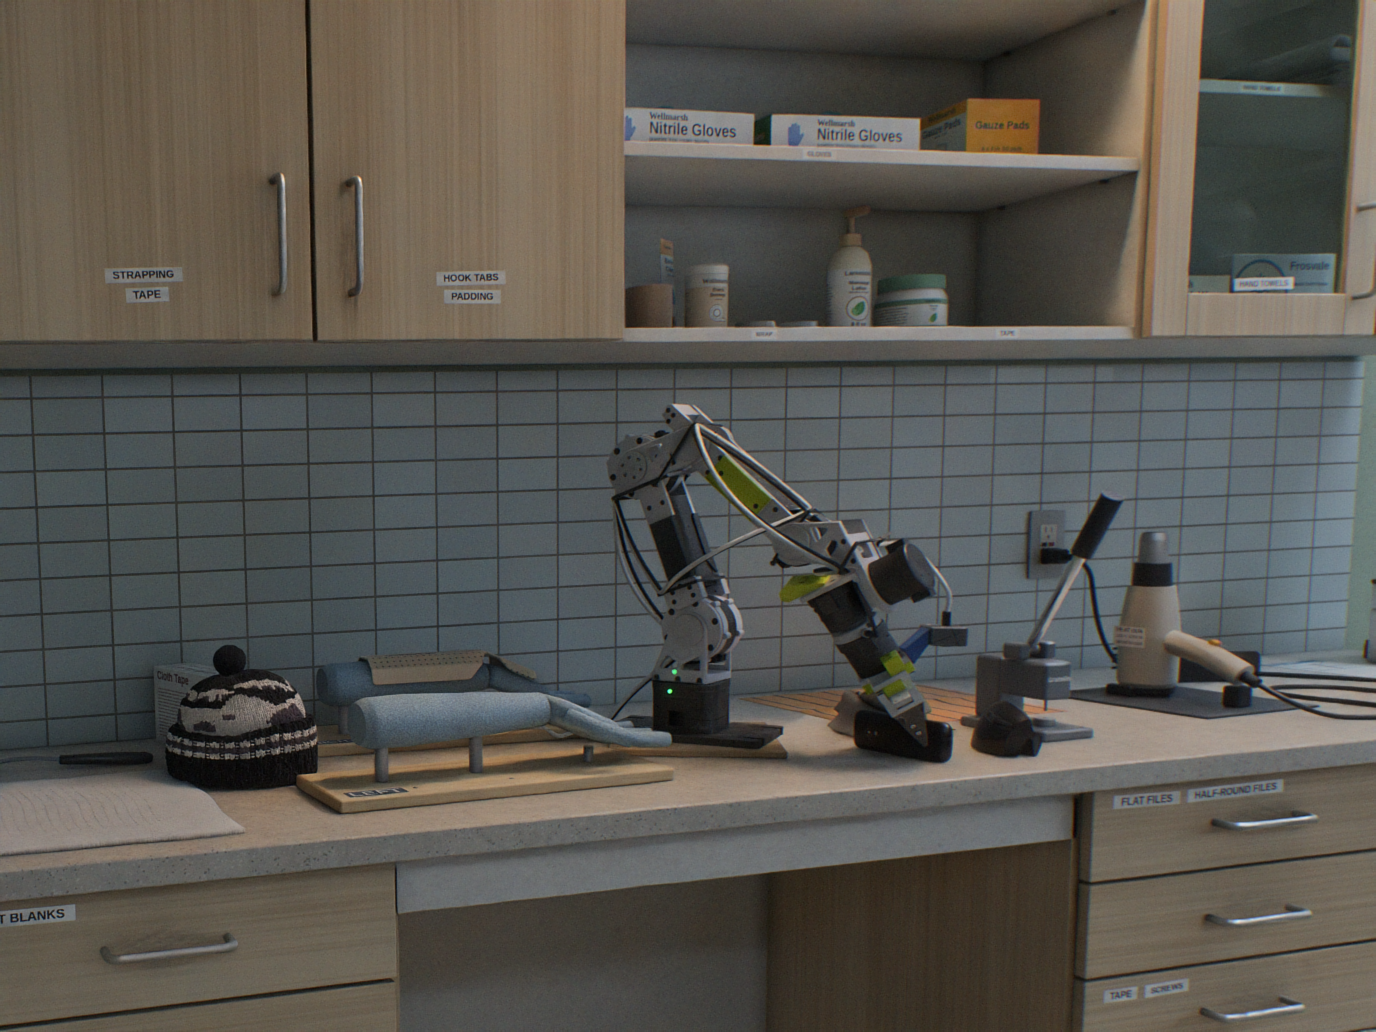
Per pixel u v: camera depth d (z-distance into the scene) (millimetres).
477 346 1790
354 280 1676
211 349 1721
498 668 1927
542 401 2103
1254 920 1716
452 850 1448
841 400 2230
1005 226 2197
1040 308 2142
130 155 1593
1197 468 2420
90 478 1948
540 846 1473
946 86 2209
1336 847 1783
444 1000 2177
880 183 1992
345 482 2041
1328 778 1766
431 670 1895
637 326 1955
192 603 2005
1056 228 2104
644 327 1950
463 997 2184
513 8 1685
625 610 2178
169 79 1594
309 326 1668
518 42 1692
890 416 2256
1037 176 1978
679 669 1822
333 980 1459
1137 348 2158
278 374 1997
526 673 1924
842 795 1559
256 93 1621
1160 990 1738
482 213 1706
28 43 1552
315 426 2020
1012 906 1798
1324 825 1774
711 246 2140
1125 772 1654
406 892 1490
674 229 2122
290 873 1433
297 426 2013
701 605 1798
